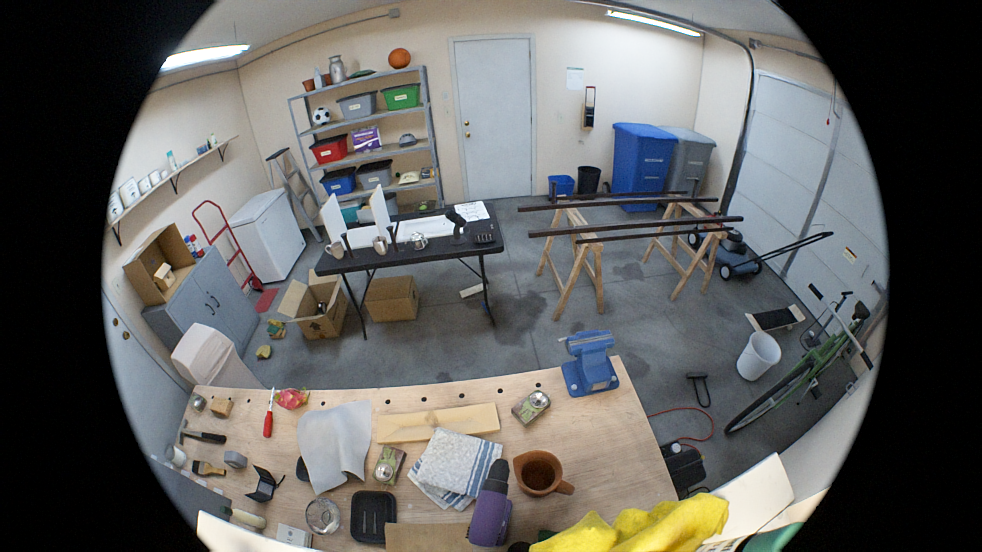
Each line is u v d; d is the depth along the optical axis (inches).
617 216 135.47
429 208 137.99
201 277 63.75
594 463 26.73
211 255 68.98
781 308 81.40
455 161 138.25
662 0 73.51
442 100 118.40
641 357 75.14
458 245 69.35
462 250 67.66
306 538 18.70
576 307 91.65
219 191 87.91
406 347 82.91
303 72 96.62
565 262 109.58
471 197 151.86
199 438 25.65
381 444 29.34
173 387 54.59
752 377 61.65
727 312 83.83
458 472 26.03
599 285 80.62
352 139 113.29
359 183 135.83
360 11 85.09
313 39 87.93
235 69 81.95
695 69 112.72
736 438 51.89
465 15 94.48
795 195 78.74
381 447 29.06
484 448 28.17
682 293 92.83
